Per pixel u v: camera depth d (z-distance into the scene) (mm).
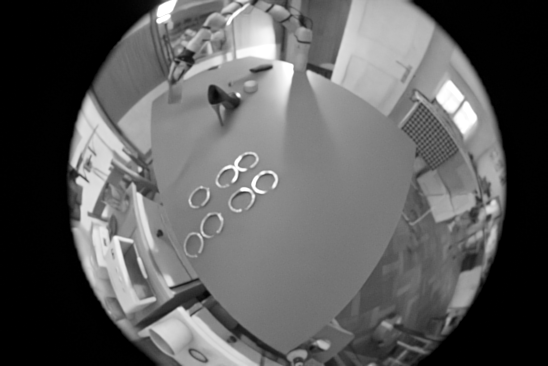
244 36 847
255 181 337
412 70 464
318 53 2174
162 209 406
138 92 482
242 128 423
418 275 770
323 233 299
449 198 800
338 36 1544
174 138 395
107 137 325
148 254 189
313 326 195
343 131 456
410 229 1010
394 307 646
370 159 411
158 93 699
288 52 1346
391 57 537
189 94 552
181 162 351
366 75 876
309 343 303
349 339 298
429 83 462
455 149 372
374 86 891
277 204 322
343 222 313
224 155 371
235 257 260
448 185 583
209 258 251
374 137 468
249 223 297
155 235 272
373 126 504
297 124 447
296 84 602
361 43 643
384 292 743
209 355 91
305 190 342
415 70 439
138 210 241
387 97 852
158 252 238
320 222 310
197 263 240
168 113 474
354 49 750
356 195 347
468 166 276
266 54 1256
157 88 650
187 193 311
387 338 377
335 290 240
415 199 1174
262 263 261
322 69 1538
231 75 651
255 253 269
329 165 382
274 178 350
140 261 163
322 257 275
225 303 208
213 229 281
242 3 167
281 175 356
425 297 601
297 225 304
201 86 592
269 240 284
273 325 194
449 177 555
